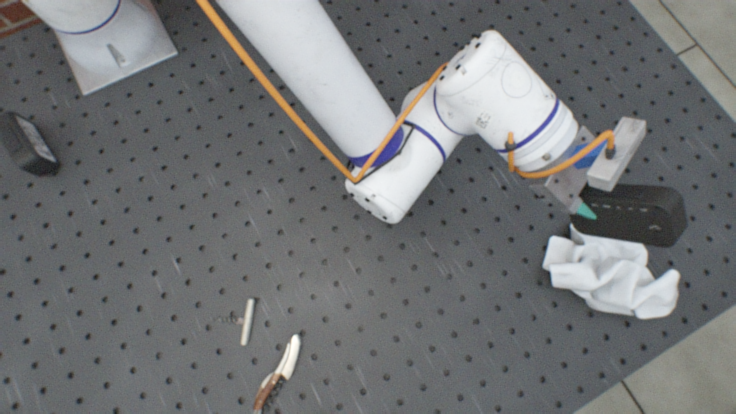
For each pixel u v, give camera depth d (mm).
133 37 911
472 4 1020
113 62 916
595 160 490
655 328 824
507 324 823
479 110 511
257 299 841
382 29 998
